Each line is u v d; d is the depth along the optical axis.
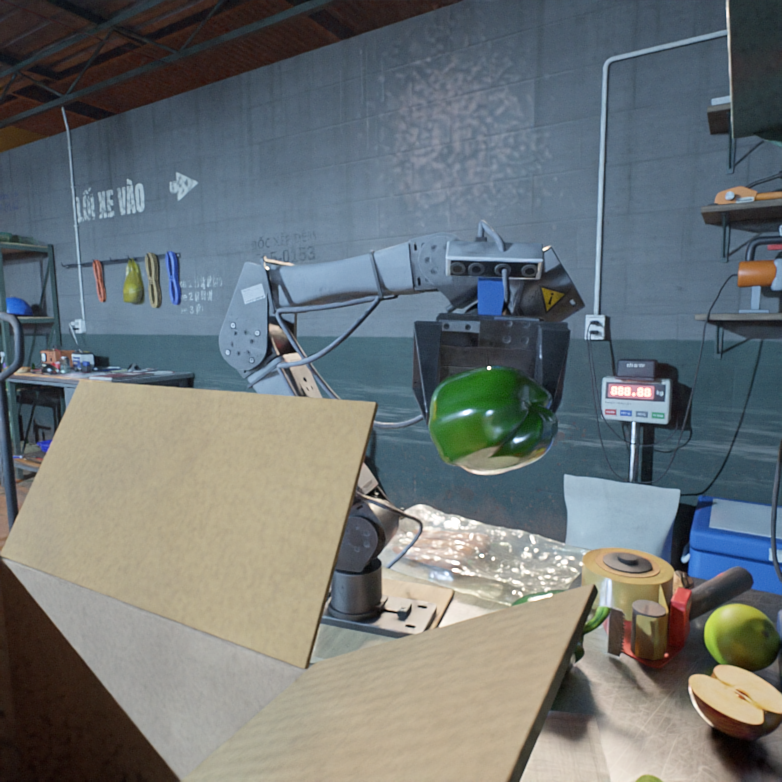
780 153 1.981
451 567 0.785
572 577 0.803
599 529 1.998
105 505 0.367
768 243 1.900
